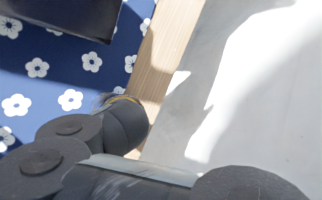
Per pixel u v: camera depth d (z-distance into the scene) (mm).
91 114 80
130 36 503
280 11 514
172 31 537
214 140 549
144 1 508
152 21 519
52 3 368
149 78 525
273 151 442
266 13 550
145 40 516
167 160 696
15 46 429
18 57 432
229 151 500
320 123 371
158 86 534
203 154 559
